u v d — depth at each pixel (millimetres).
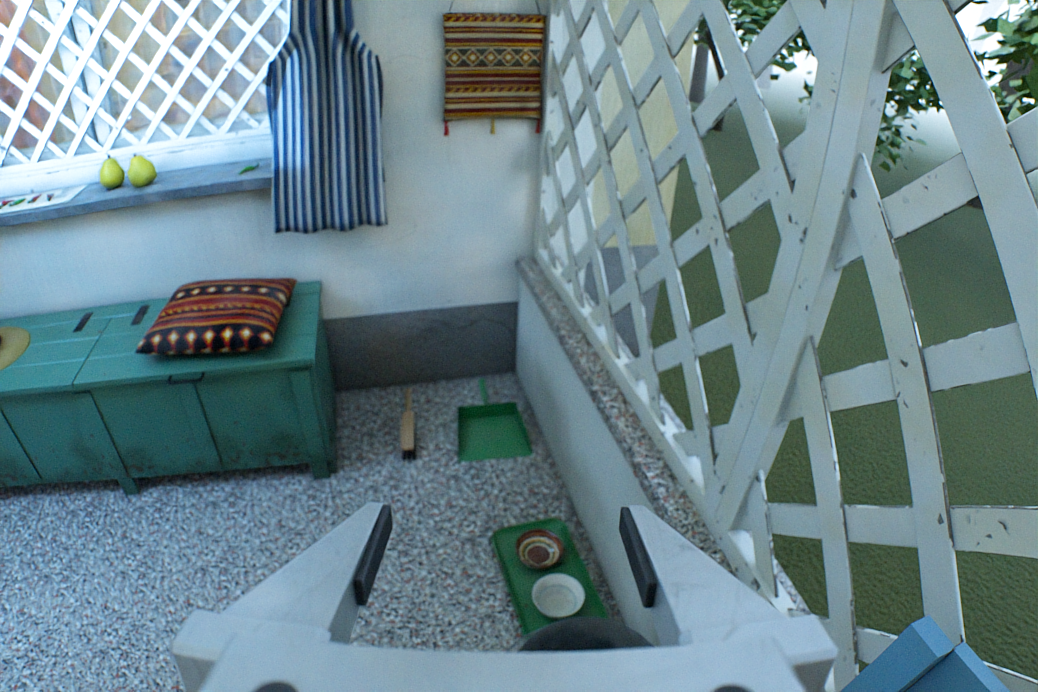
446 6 1398
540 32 1466
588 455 1417
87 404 1289
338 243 1692
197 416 1400
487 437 1814
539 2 1446
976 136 405
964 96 408
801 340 686
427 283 1841
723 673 63
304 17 1280
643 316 1162
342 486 1605
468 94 1517
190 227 1536
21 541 1279
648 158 1054
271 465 1554
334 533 123
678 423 1196
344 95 1402
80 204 1358
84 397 1277
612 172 1226
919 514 511
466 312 1935
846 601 620
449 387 2029
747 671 63
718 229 860
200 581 1275
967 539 453
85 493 1463
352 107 1443
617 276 2006
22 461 1319
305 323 1505
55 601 1146
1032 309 376
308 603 97
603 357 1373
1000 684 302
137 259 1535
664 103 1696
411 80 1488
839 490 642
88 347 1359
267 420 1470
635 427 1183
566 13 1347
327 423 1578
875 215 547
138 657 1066
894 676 352
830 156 588
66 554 1269
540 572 1386
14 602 1126
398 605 1286
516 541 1416
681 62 1632
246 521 1462
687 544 121
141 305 1563
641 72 1625
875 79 506
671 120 1733
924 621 349
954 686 322
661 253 1054
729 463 875
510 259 1868
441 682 63
